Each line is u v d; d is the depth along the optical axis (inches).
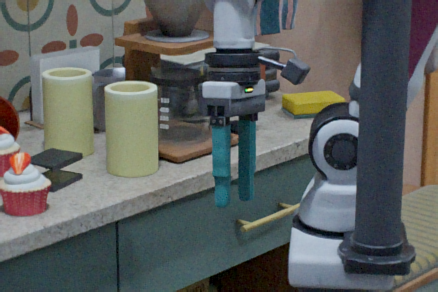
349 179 55.33
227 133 54.53
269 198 75.20
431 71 111.19
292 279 53.62
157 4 69.77
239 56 53.89
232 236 73.12
